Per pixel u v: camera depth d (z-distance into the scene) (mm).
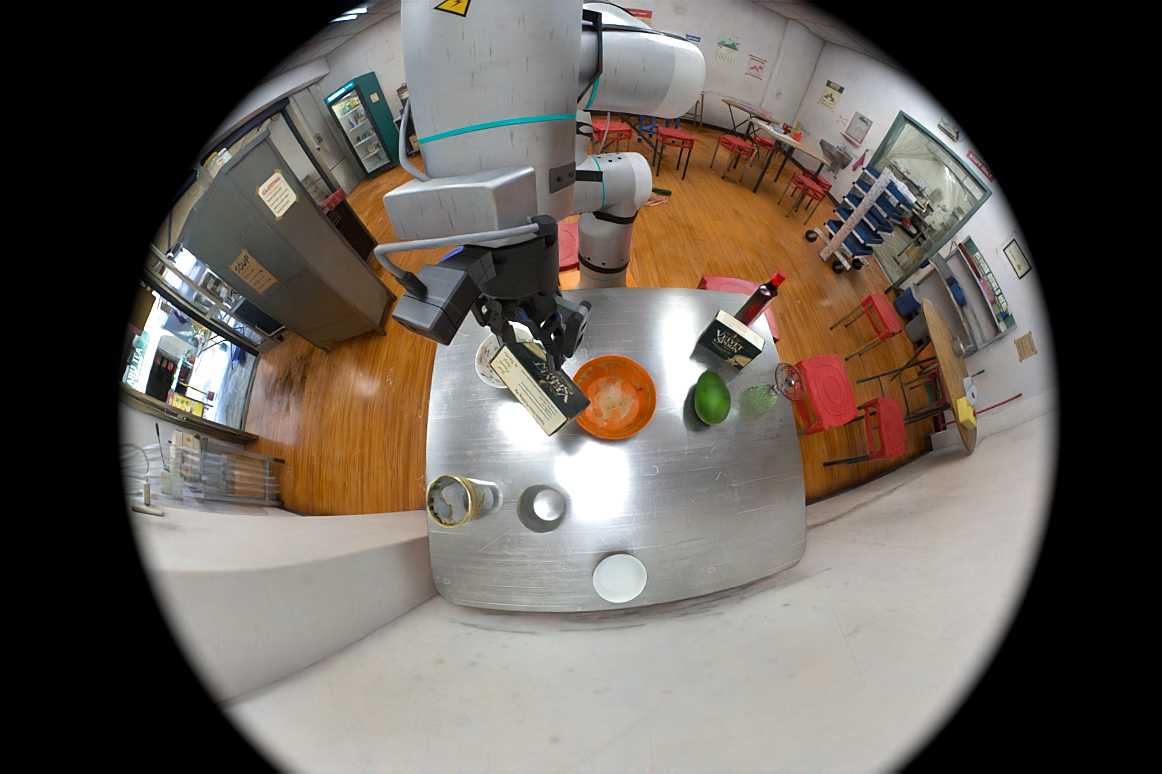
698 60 64
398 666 196
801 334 1377
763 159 2189
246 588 76
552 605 403
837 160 1394
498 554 426
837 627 187
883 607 159
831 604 247
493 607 400
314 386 1328
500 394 497
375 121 1304
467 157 83
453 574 414
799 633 219
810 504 1044
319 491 1146
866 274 1622
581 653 298
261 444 1215
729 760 70
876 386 1294
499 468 464
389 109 1374
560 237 953
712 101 1907
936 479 476
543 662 273
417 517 803
